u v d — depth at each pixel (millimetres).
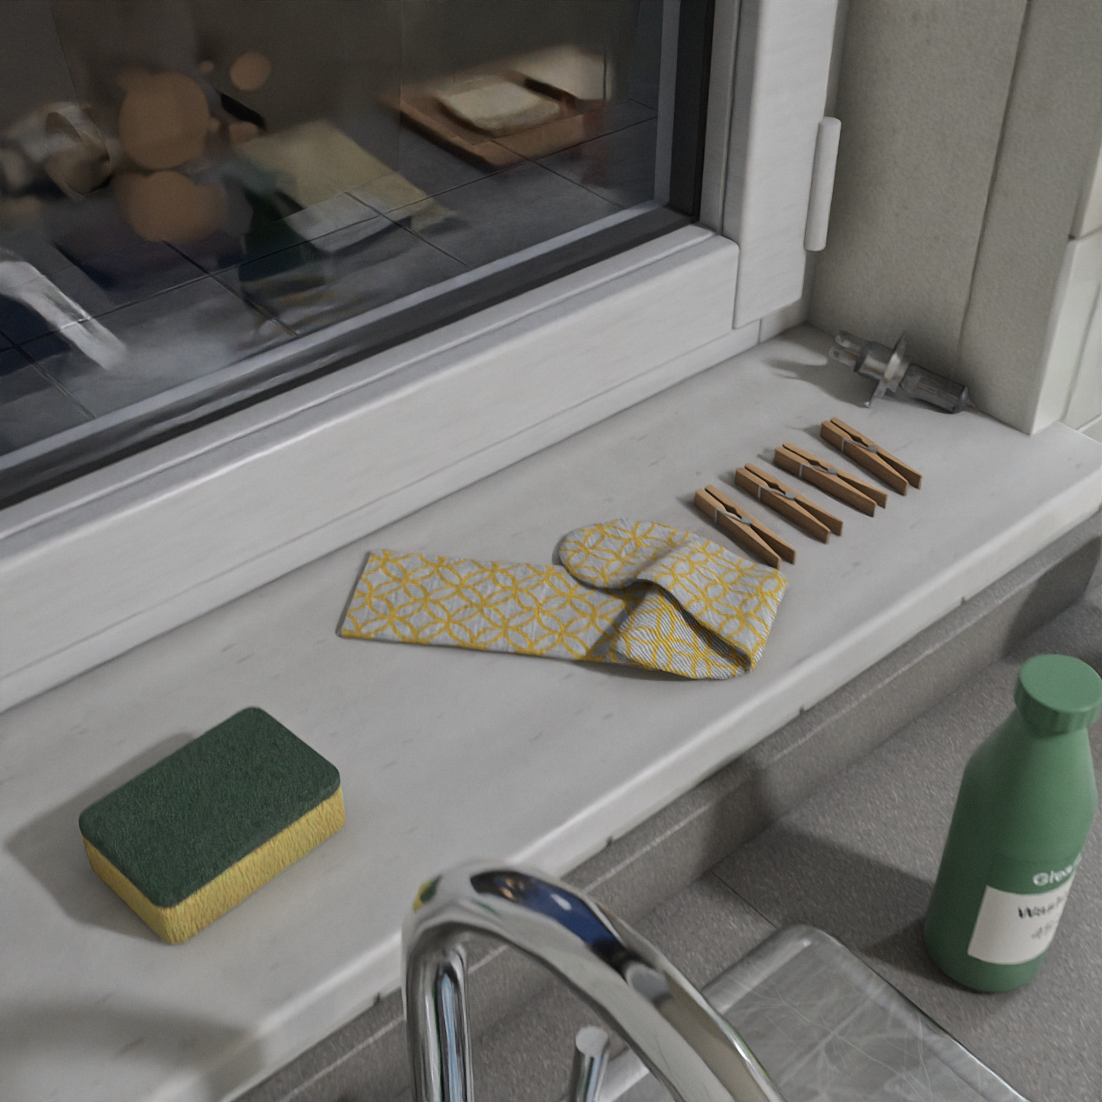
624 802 681
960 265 879
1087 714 677
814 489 853
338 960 605
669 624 739
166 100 626
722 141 851
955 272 884
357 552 807
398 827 658
